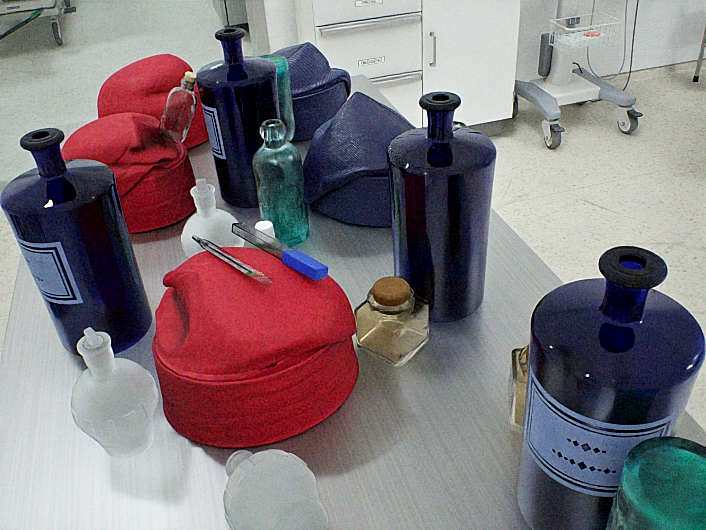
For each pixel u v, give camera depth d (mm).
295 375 609
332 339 618
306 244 911
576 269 2329
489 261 853
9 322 810
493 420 641
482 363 705
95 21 5464
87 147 908
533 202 2712
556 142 3040
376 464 608
